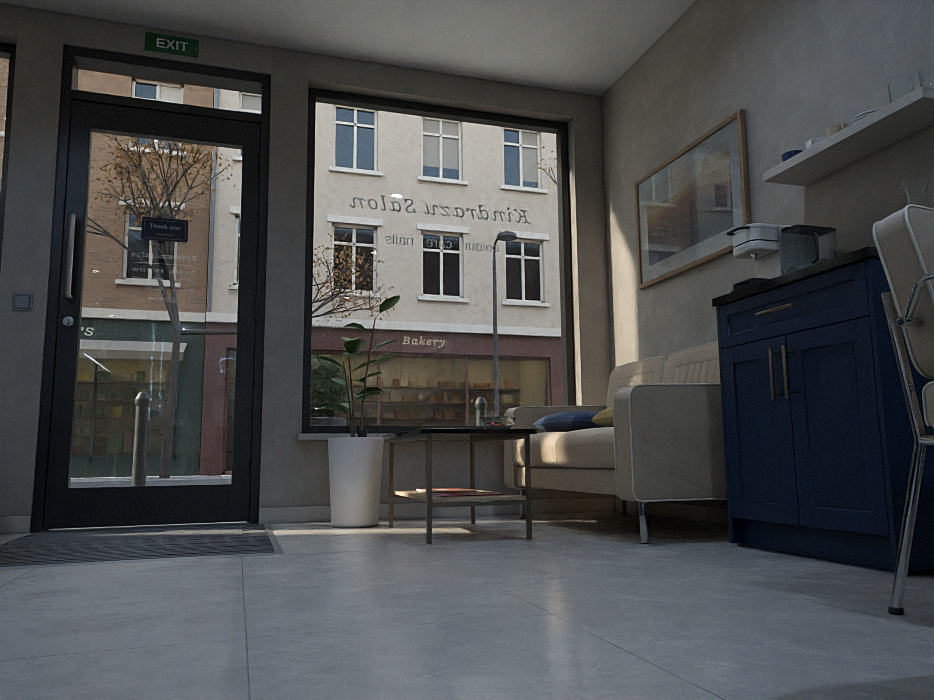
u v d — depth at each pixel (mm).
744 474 2580
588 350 4414
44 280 3592
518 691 1019
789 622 1432
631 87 4320
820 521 2235
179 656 1225
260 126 4070
